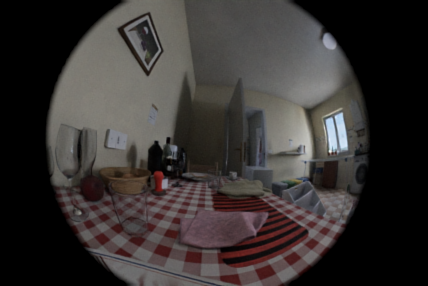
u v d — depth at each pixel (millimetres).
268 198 300
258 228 129
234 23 664
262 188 387
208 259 71
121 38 140
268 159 1956
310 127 2118
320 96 1359
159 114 756
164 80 722
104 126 248
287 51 825
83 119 133
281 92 2004
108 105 250
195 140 2024
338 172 836
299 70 1078
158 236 105
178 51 820
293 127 2099
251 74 1718
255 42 927
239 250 85
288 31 429
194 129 2063
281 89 1893
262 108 2170
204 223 171
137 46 266
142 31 222
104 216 79
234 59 1413
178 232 132
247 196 332
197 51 1294
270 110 2166
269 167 1924
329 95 1062
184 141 1741
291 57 900
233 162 1429
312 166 1893
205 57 1437
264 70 1500
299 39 438
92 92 146
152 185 354
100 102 202
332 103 1070
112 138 280
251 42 952
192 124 2082
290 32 424
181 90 1249
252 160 3527
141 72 407
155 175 305
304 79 1219
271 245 76
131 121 430
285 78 1488
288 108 2201
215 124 2084
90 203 77
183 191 383
